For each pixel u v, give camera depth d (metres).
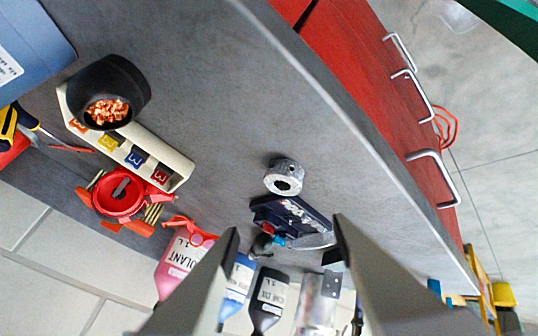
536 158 0.952
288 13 0.169
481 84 0.797
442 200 0.368
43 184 0.423
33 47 0.122
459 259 0.269
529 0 0.376
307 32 0.181
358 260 0.084
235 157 0.208
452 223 0.382
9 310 0.335
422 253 0.261
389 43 0.600
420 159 0.327
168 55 0.134
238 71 0.131
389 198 0.188
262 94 0.141
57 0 0.117
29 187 0.404
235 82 0.139
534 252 1.622
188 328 0.067
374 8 0.729
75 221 0.461
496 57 0.700
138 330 0.068
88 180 0.491
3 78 0.110
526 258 1.741
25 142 0.349
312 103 0.135
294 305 0.807
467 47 0.715
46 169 0.435
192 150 0.221
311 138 0.159
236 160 0.212
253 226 0.352
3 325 0.322
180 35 0.120
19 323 0.338
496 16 0.286
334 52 0.209
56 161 0.453
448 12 0.654
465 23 0.659
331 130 0.148
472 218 1.521
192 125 0.188
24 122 0.226
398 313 0.059
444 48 0.749
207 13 0.106
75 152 0.353
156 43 0.129
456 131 1.003
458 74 0.803
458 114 0.939
